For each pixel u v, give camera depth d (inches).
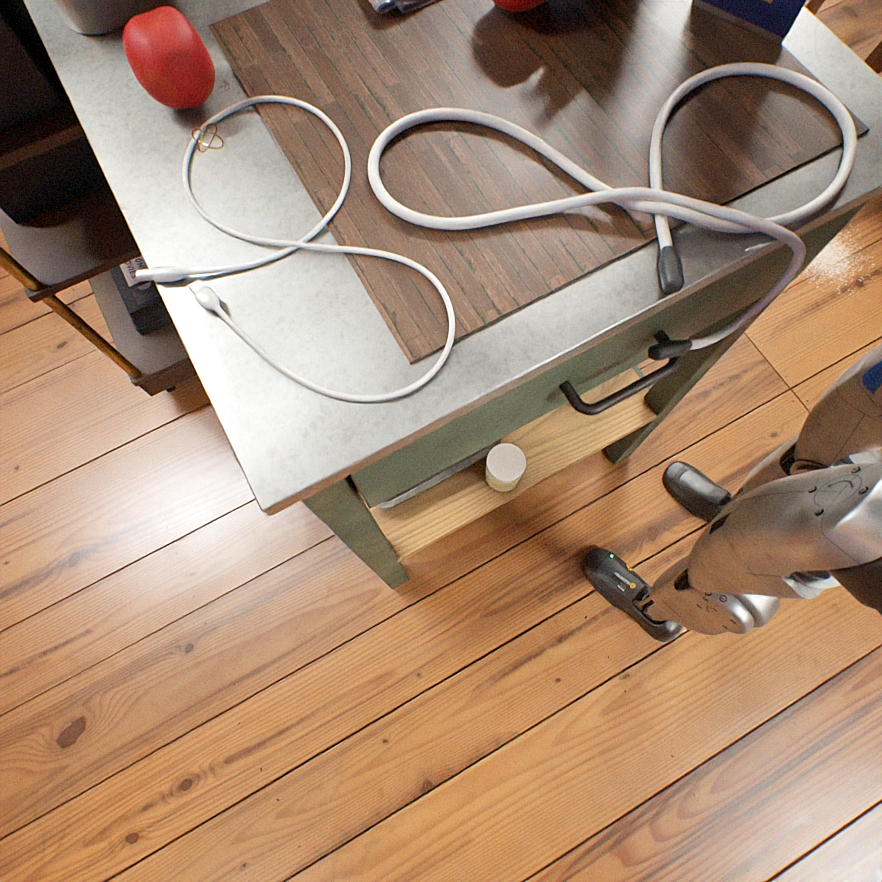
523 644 42.43
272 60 19.07
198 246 16.97
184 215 17.32
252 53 19.19
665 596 33.25
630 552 44.33
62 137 26.85
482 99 18.36
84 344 50.90
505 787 39.60
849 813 38.71
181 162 17.95
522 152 17.68
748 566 22.65
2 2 24.13
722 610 28.53
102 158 18.06
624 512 45.29
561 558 44.30
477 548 44.66
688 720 40.64
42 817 39.65
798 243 16.62
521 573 44.02
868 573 17.48
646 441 47.04
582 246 16.59
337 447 14.96
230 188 17.60
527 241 16.68
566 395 18.36
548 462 35.89
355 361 15.71
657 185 16.81
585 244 16.61
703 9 19.33
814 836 38.35
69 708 41.74
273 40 19.35
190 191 17.45
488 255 16.56
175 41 16.67
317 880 38.16
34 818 39.64
